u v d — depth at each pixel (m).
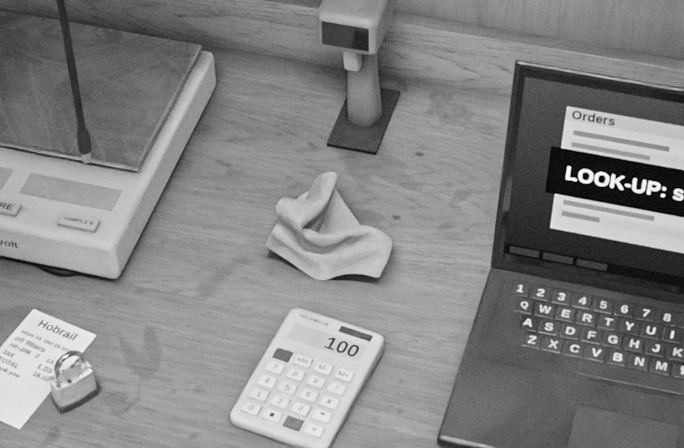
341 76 2.031
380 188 1.903
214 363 1.739
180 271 1.826
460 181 1.907
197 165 1.934
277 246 1.815
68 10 2.100
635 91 1.672
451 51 1.976
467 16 1.962
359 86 1.918
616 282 1.766
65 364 1.742
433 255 1.833
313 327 1.744
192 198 1.899
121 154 1.841
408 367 1.730
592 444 1.640
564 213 1.747
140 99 1.900
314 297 1.796
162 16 2.063
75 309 1.793
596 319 1.745
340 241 1.808
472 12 1.956
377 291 1.800
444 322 1.769
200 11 2.041
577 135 1.707
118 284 1.815
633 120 1.685
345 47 1.826
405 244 1.845
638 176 1.708
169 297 1.801
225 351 1.750
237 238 1.856
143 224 1.846
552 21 1.933
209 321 1.777
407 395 1.706
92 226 1.784
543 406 1.673
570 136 1.710
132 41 1.967
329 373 1.704
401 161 1.931
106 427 1.688
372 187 1.904
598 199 1.730
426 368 1.729
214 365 1.738
